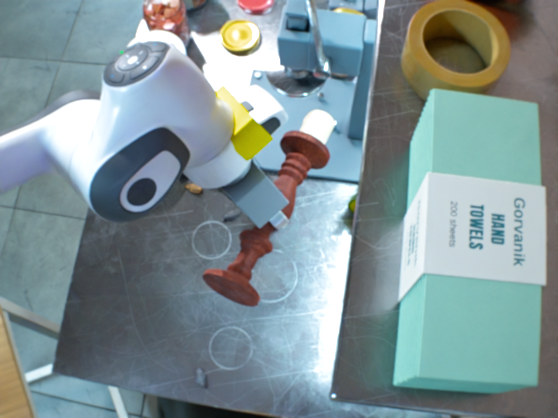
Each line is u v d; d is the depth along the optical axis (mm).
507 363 433
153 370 1086
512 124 492
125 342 1103
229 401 1066
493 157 484
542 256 457
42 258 2063
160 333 1107
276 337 1100
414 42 590
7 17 2391
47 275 2044
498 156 484
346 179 1176
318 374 1077
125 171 592
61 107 665
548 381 532
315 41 859
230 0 1326
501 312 445
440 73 579
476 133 490
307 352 1090
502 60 582
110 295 1131
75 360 1094
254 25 1288
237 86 1257
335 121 1196
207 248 1154
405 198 591
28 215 2113
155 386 1077
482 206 470
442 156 485
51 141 654
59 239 2082
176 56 595
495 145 487
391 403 533
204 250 1153
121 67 590
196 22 1311
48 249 2072
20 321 1254
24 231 2095
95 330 1111
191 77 607
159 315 1117
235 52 1275
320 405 1060
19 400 1069
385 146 609
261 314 1113
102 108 596
